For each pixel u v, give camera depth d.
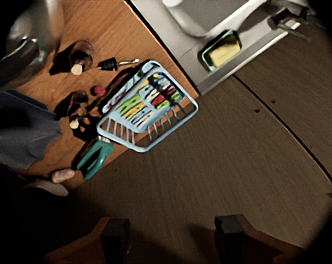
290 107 0.300
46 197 0.632
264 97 0.344
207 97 0.445
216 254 0.257
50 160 0.489
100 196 0.516
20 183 0.530
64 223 0.571
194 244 0.287
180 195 0.354
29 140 0.388
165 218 0.348
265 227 0.236
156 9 0.314
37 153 0.446
